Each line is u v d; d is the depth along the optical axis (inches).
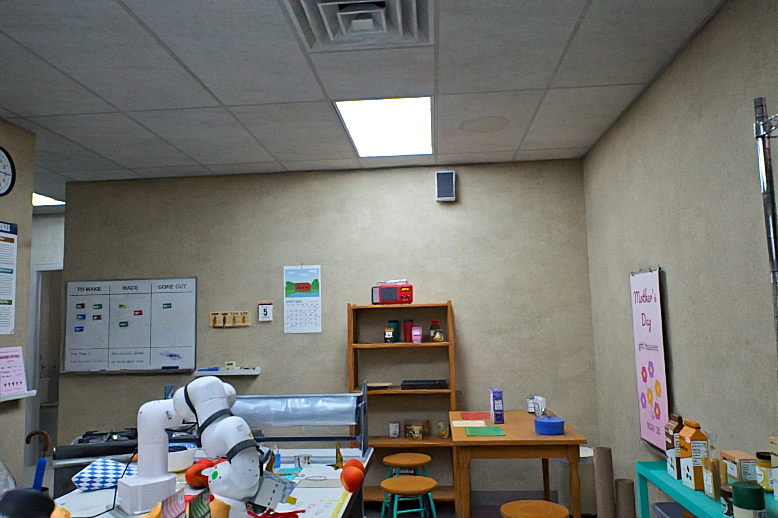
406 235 190.66
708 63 102.01
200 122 146.21
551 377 182.58
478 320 186.09
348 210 192.99
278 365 189.52
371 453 92.40
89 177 196.66
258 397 94.73
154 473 65.09
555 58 115.22
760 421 89.39
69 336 195.42
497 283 186.82
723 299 99.56
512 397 182.86
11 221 141.79
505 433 135.77
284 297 191.35
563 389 181.93
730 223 96.36
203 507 43.33
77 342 194.99
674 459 80.52
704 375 107.62
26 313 145.90
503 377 183.69
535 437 130.38
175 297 193.99
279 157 178.83
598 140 169.53
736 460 78.83
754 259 89.52
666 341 124.84
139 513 62.71
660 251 126.45
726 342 99.04
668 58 116.51
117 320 194.71
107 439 120.43
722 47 97.00
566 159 189.19
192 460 83.49
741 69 91.37
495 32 104.10
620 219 152.57
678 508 101.98
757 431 90.33
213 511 56.45
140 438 65.60
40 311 254.57
